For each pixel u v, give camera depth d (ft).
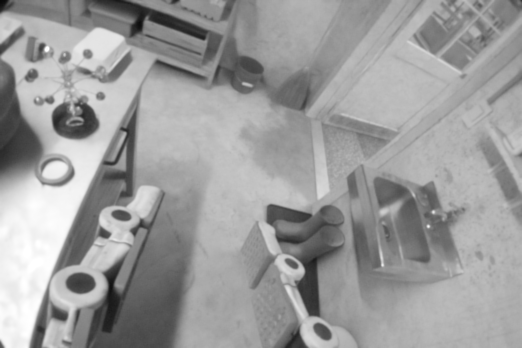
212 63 7.096
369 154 8.725
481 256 2.697
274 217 5.820
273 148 6.987
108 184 4.060
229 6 6.511
